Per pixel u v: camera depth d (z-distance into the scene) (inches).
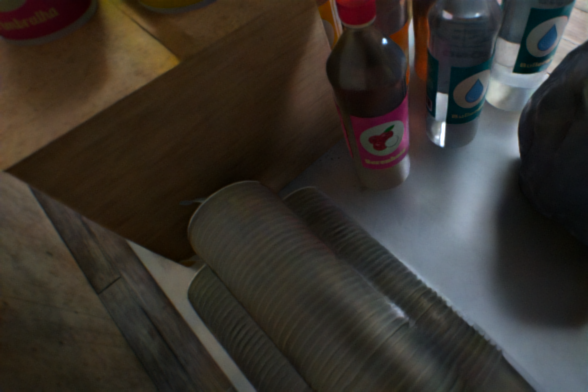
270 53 14.59
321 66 17.11
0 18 12.02
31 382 14.83
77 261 26.19
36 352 16.29
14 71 12.29
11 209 24.36
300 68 16.20
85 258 26.10
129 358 21.75
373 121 14.86
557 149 14.72
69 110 11.26
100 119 11.29
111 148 12.00
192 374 22.00
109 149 11.97
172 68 12.07
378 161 17.46
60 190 11.54
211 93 13.62
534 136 16.02
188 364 22.29
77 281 23.90
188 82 12.72
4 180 26.84
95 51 12.65
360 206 19.78
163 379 21.93
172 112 12.89
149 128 12.59
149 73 11.97
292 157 19.42
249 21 13.21
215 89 13.65
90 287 24.65
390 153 17.15
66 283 22.66
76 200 12.08
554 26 17.38
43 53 12.71
